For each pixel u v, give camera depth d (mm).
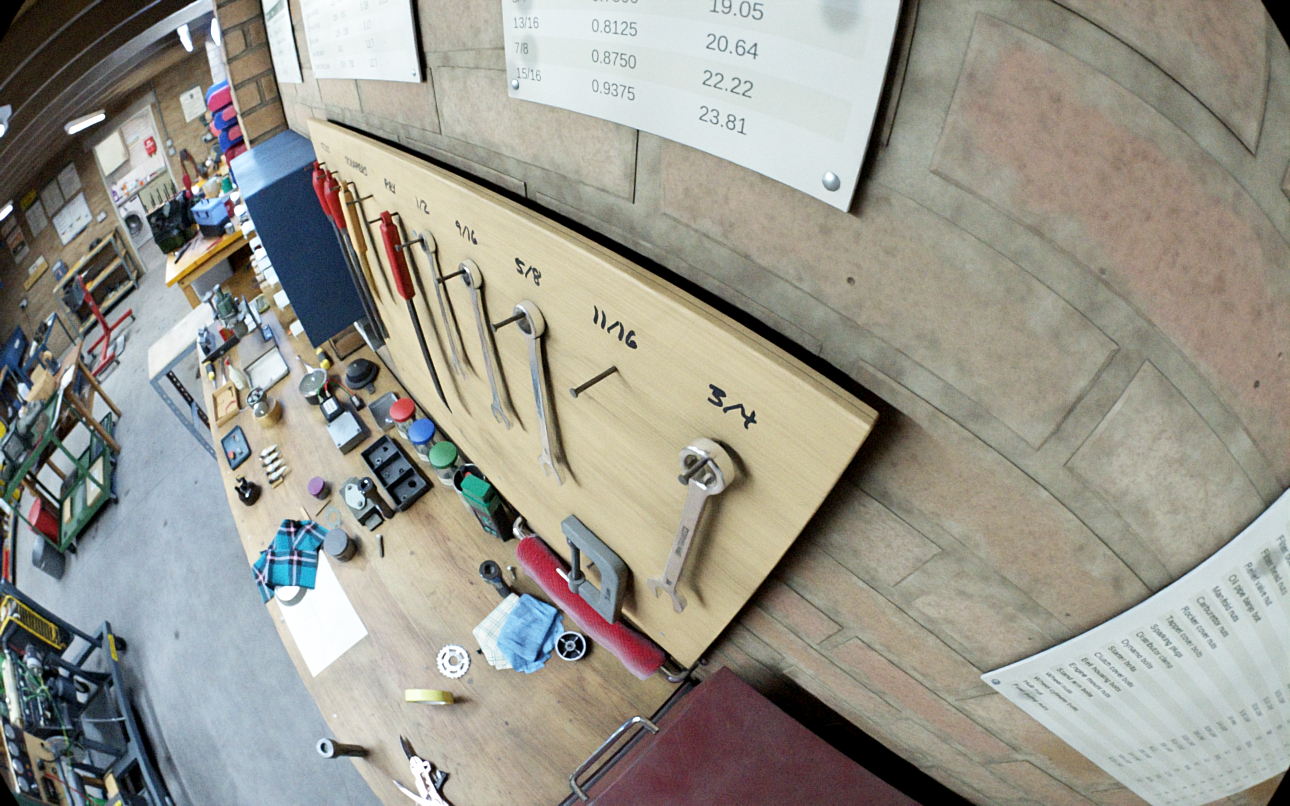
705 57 148
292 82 562
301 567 869
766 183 175
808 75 127
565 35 181
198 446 2064
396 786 623
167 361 1281
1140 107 56
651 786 359
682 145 191
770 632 429
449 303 431
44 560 1062
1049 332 121
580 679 806
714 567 344
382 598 871
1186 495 90
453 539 974
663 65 162
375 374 1257
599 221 262
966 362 154
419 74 284
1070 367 119
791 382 185
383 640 813
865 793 340
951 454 180
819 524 278
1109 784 156
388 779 629
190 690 1205
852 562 277
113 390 2302
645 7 147
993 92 92
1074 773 188
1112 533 127
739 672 586
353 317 812
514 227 265
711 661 647
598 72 185
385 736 685
